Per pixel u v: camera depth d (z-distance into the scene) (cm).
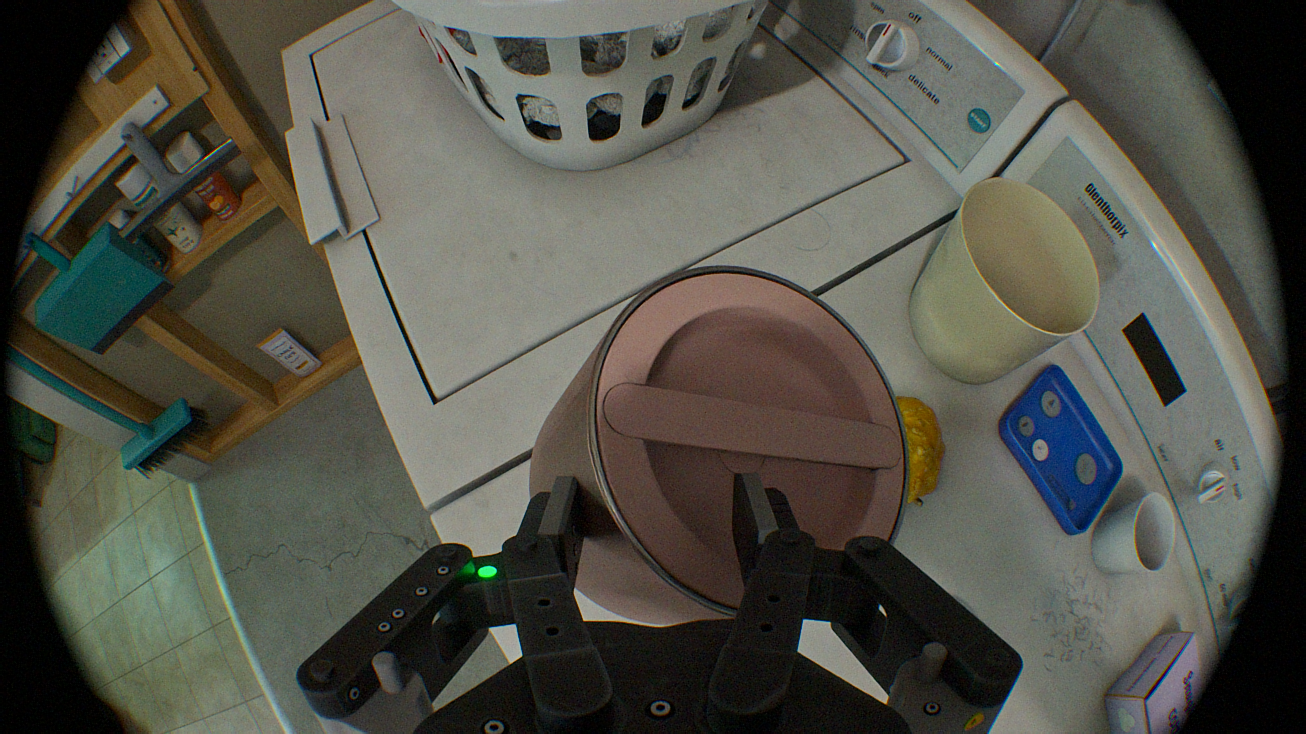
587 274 45.1
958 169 47.6
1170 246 31.8
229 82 61.7
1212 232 39.3
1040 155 39.8
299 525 126.4
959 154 46.9
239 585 119.6
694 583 15.5
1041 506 38.5
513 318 43.8
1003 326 32.7
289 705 109.1
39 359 61.9
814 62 54.8
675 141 49.9
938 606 10.3
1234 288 38.7
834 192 48.5
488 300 44.4
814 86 53.2
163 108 51.2
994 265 43.0
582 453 16.5
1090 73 46.0
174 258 78.1
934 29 42.6
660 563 15.5
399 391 41.9
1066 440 40.0
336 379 140.0
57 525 118.9
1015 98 39.3
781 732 7.8
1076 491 38.4
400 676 9.3
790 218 47.2
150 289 71.4
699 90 44.5
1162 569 35.6
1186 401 33.5
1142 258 34.4
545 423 23.3
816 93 52.8
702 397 17.9
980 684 8.0
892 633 10.8
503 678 9.2
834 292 44.8
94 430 85.6
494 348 43.0
